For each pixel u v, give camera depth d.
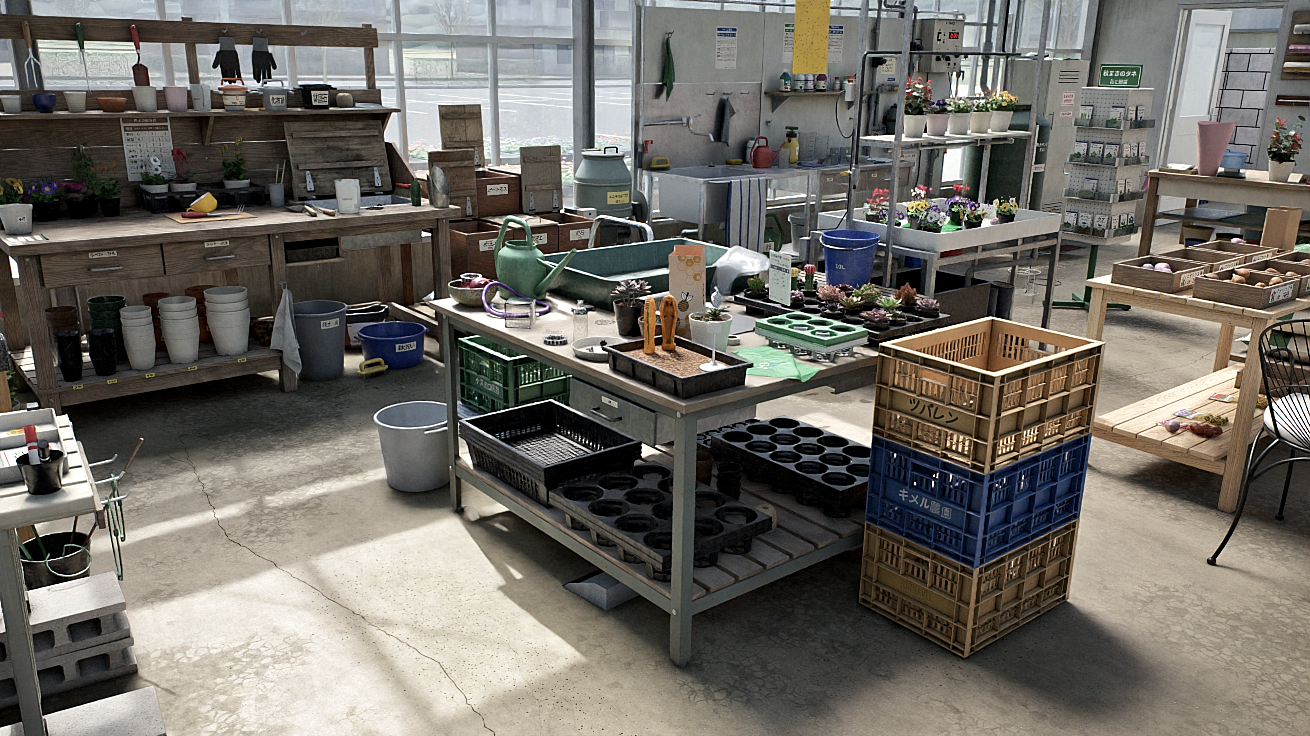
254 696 2.575
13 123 4.539
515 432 3.604
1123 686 2.677
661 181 6.727
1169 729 2.512
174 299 4.583
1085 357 2.811
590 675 2.678
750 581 2.812
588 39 6.401
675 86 6.805
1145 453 4.253
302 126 5.180
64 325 4.403
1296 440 3.170
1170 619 3.001
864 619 2.965
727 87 7.092
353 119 5.475
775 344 2.970
